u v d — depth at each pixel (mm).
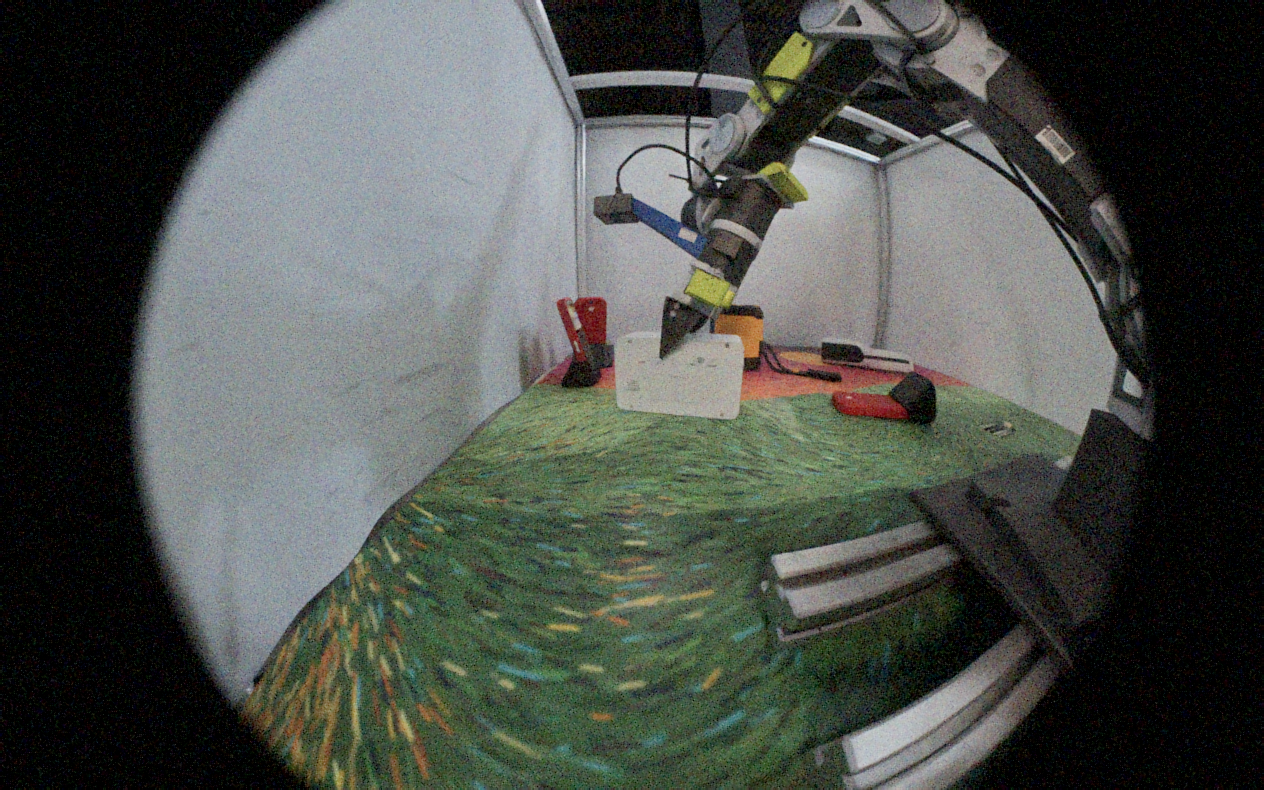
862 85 110
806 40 92
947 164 341
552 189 471
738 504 173
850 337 792
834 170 604
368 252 126
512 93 243
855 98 102
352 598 84
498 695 65
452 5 78
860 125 4248
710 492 186
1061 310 172
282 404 75
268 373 67
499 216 296
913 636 68
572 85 414
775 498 175
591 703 67
